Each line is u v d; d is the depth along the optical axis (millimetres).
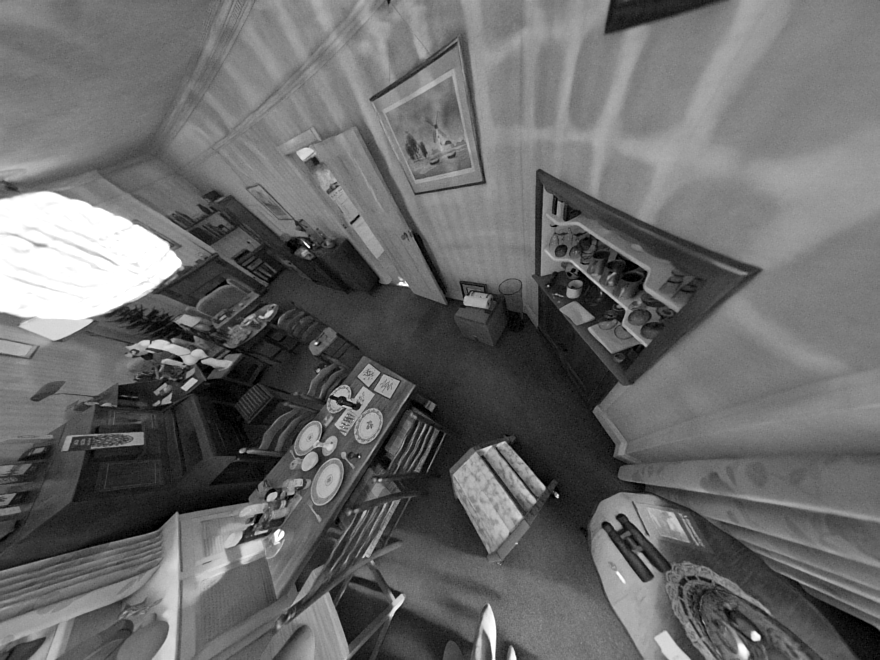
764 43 472
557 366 2108
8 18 1227
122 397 3017
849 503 523
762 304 571
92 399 2971
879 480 493
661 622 892
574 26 792
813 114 447
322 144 2006
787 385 605
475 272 2476
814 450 637
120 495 1819
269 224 5041
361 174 1981
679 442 951
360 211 2525
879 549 609
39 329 3875
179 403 2838
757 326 596
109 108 2355
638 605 918
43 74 1618
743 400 704
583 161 895
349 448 1618
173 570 1692
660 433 1102
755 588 880
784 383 607
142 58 1840
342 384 2027
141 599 1670
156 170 5152
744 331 622
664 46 589
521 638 1381
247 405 2763
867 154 423
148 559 1761
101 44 1554
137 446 2169
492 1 1037
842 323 498
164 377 3504
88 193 4585
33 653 1539
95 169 4542
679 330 749
